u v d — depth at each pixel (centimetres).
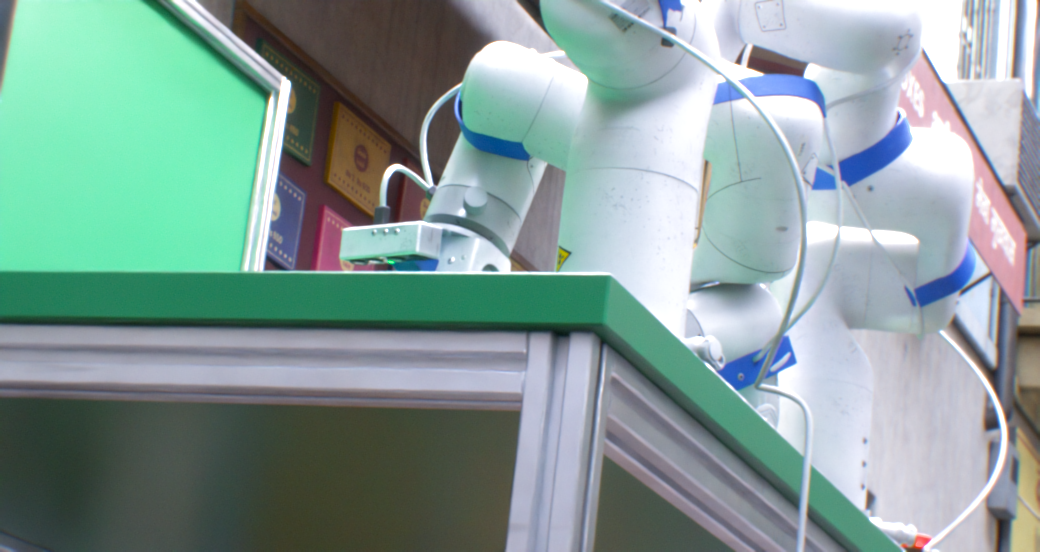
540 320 140.3
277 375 146.3
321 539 218.5
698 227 692.4
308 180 474.5
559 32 172.4
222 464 190.6
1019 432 1103.9
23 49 247.5
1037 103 1218.9
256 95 294.1
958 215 221.5
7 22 164.9
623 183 173.8
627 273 171.9
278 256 460.4
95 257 260.2
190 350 149.5
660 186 174.2
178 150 276.6
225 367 147.7
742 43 215.8
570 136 195.7
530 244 583.1
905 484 929.4
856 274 227.0
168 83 274.6
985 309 1066.9
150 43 270.9
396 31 515.2
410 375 143.2
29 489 211.1
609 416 143.0
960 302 1003.8
